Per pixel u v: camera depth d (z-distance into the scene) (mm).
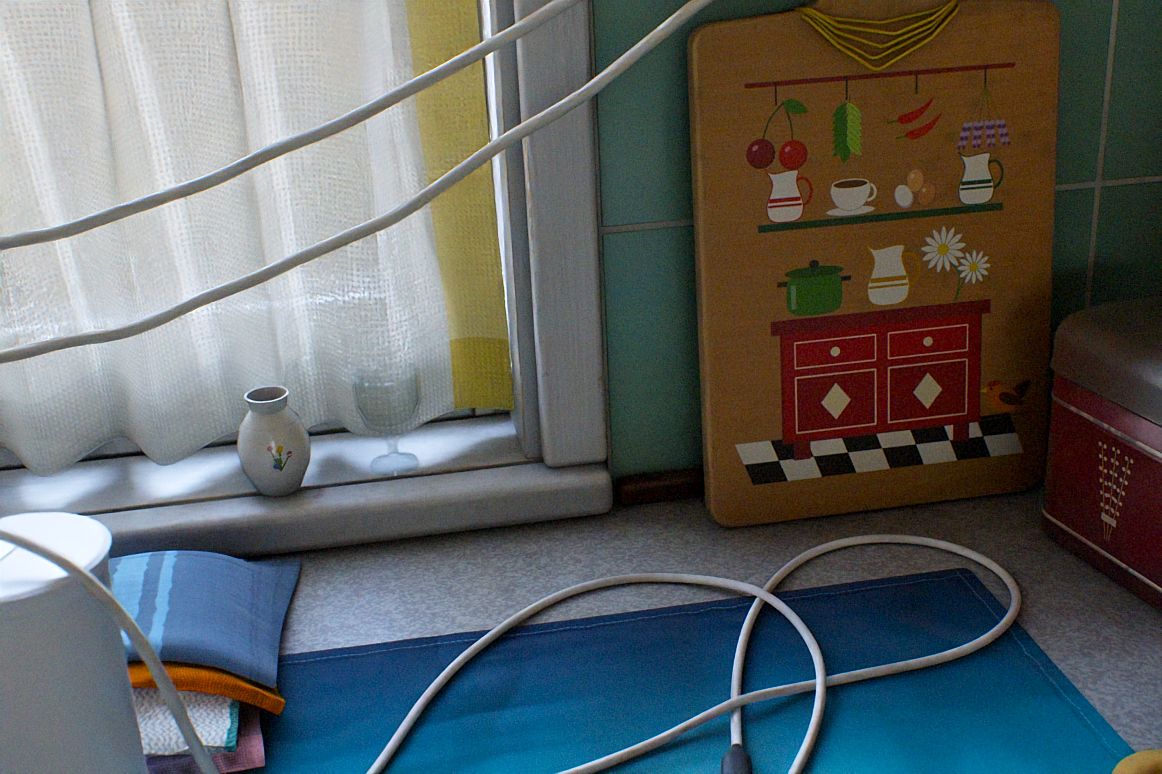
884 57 630
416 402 715
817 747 520
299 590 647
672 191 665
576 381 682
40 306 671
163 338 681
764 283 649
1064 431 632
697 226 640
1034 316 677
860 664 569
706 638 592
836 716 537
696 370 701
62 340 598
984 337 676
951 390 680
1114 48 679
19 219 655
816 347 662
